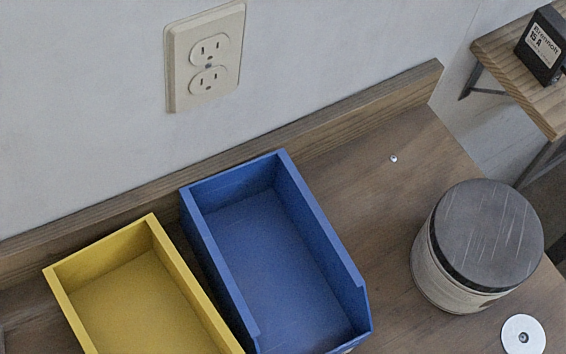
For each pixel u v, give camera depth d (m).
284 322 0.572
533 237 0.530
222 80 0.525
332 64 0.608
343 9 0.547
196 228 0.569
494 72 0.707
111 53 0.452
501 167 1.329
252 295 0.591
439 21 0.650
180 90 0.511
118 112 0.507
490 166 1.262
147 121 0.535
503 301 0.575
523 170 1.500
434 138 0.707
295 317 0.575
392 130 0.716
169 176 0.606
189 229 0.604
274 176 0.649
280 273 0.605
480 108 0.935
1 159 0.484
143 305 0.587
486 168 1.256
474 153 1.113
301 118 0.648
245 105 0.589
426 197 0.658
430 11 0.625
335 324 0.569
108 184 0.582
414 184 0.669
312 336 0.562
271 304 0.585
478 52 0.724
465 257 0.522
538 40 0.664
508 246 0.526
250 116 0.608
